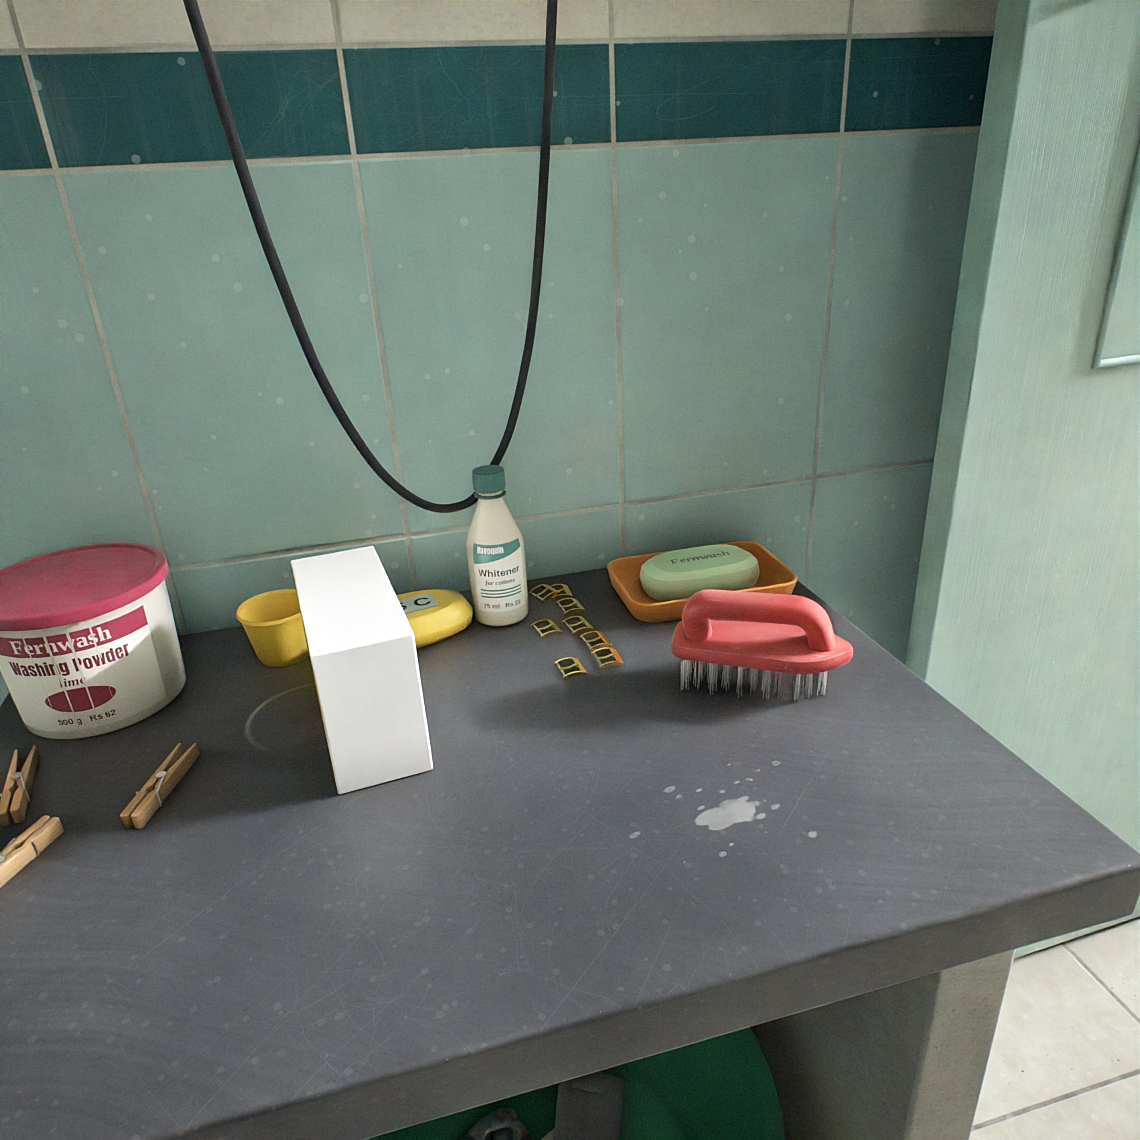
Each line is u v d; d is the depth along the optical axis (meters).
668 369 0.748
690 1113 0.821
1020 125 0.585
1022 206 0.610
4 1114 0.347
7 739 0.595
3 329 0.605
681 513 0.810
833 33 0.671
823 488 0.840
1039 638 0.796
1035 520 0.735
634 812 0.494
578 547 0.796
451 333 0.687
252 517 0.705
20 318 0.605
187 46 0.568
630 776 0.524
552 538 0.785
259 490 0.697
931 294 0.786
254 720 0.601
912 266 0.770
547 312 0.701
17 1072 0.364
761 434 0.798
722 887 0.439
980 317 0.638
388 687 0.504
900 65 0.695
